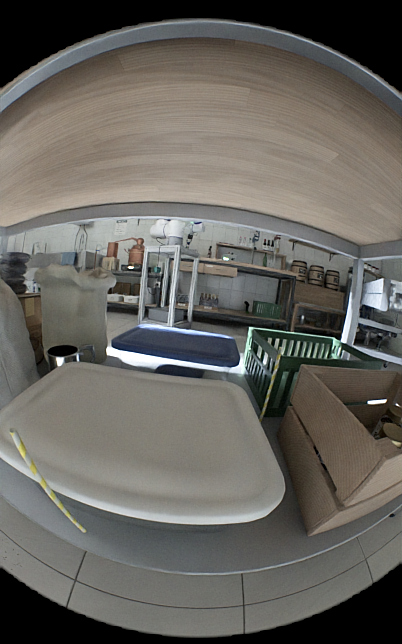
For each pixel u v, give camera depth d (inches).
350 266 104.03
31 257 94.49
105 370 12.85
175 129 8.81
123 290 114.94
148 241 116.70
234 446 7.46
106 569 4.82
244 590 3.88
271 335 27.65
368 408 13.40
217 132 8.94
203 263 95.76
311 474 7.92
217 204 23.32
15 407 6.44
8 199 13.71
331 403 8.53
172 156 12.62
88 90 3.21
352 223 17.39
